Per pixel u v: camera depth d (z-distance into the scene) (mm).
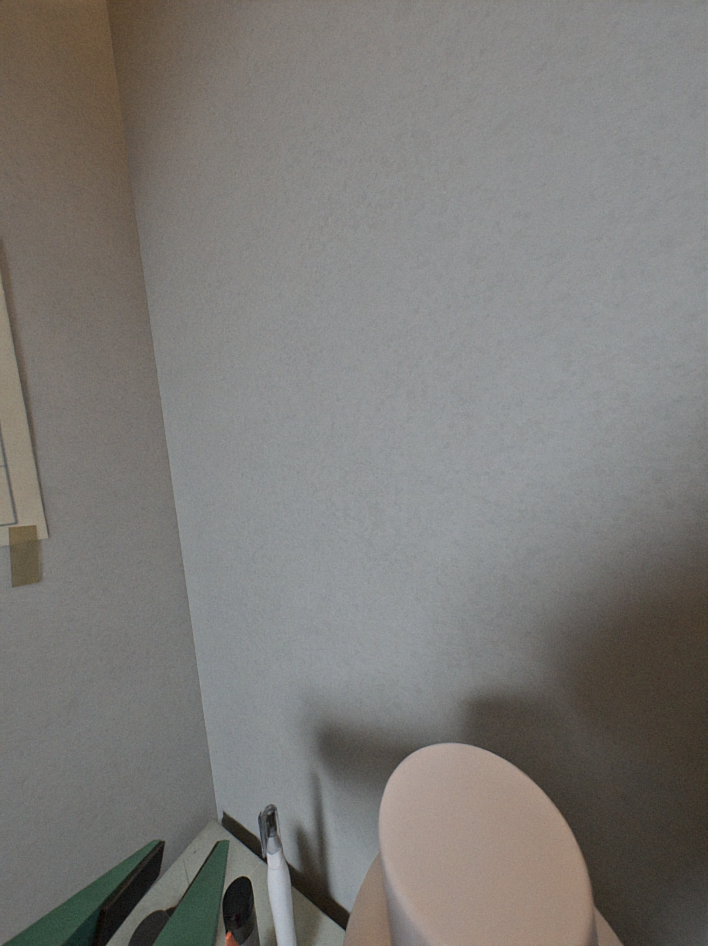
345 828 253
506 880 60
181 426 332
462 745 91
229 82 249
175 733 331
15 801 229
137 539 316
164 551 338
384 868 66
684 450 128
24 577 243
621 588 143
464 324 170
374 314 199
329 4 197
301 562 253
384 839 70
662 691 139
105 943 92
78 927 86
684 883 141
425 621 198
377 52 183
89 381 293
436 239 174
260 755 307
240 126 247
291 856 294
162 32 290
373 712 227
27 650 241
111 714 284
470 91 159
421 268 180
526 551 163
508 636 172
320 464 233
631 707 145
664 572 135
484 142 157
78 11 314
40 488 256
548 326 150
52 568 258
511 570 168
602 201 135
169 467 351
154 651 320
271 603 278
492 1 150
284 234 233
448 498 183
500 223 157
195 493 329
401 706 214
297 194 223
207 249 283
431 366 182
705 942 138
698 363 124
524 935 53
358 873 249
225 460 296
